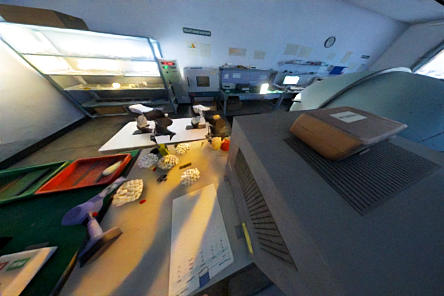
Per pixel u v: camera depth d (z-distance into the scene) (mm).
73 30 1250
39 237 390
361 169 209
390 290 96
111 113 2094
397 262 111
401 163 229
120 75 1664
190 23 1788
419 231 134
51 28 1227
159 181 588
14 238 384
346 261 109
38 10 1124
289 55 2686
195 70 1828
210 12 1762
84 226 394
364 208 151
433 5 1569
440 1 1467
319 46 2741
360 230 131
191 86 2004
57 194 506
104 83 2016
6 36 1232
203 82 2440
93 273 335
